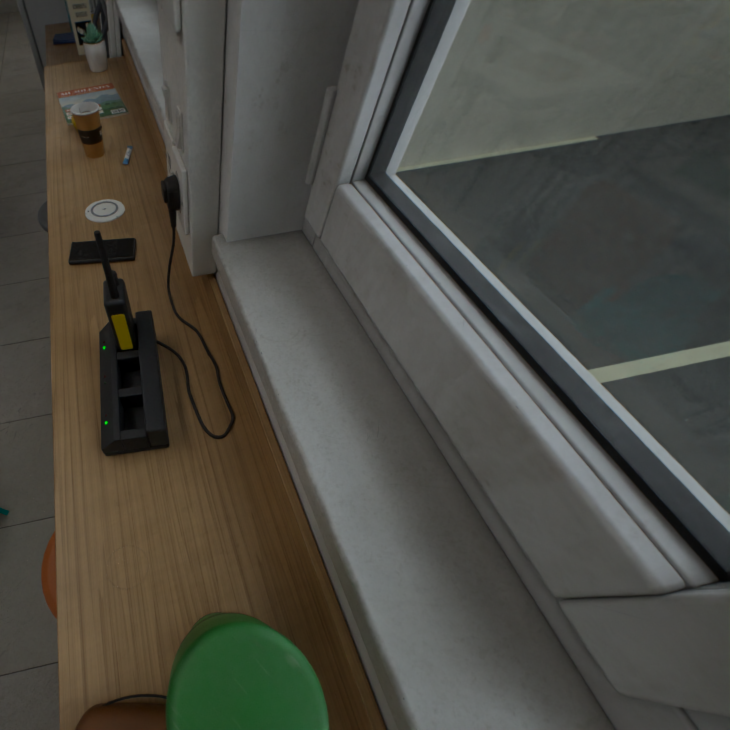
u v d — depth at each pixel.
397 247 0.310
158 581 0.406
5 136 3.410
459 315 0.268
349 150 0.338
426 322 0.284
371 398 0.356
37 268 2.406
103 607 0.395
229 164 0.413
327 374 0.373
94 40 1.121
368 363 0.378
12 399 1.878
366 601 0.268
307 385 0.367
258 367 0.405
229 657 0.135
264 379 0.392
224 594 0.396
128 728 0.309
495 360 0.246
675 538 0.185
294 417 0.349
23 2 2.517
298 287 0.440
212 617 0.186
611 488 0.200
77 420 0.517
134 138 0.942
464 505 0.300
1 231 2.638
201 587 0.401
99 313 0.624
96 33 1.122
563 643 0.246
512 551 0.271
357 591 0.273
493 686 0.240
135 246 0.704
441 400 0.285
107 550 0.425
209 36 0.341
